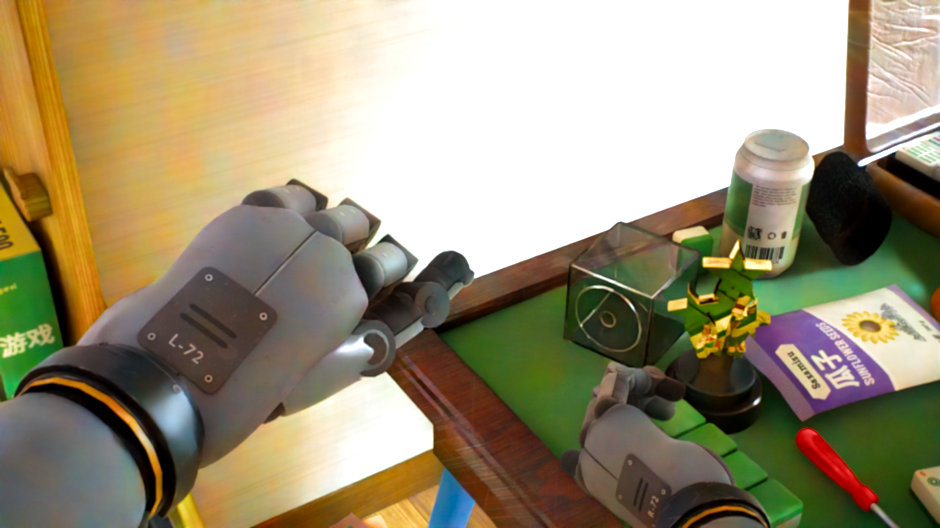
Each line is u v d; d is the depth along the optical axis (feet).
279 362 1.440
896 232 3.751
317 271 1.496
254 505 5.616
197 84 4.347
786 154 3.343
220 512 5.516
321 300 1.483
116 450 1.245
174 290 1.440
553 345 3.269
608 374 2.600
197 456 1.336
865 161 4.025
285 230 1.512
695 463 2.285
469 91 5.063
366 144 4.905
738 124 6.157
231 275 1.460
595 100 5.501
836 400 3.040
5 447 1.161
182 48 4.244
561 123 5.456
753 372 3.031
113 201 4.401
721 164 6.246
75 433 1.216
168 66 4.250
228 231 1.496
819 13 6.063
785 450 2.968
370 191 5.041
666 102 5.773
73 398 1.276
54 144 3.032
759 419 3.054
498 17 4.948
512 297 3.389
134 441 1.294
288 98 4.588
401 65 4.801
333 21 4.526
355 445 5.791
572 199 5.754
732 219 3.459
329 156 4.833
